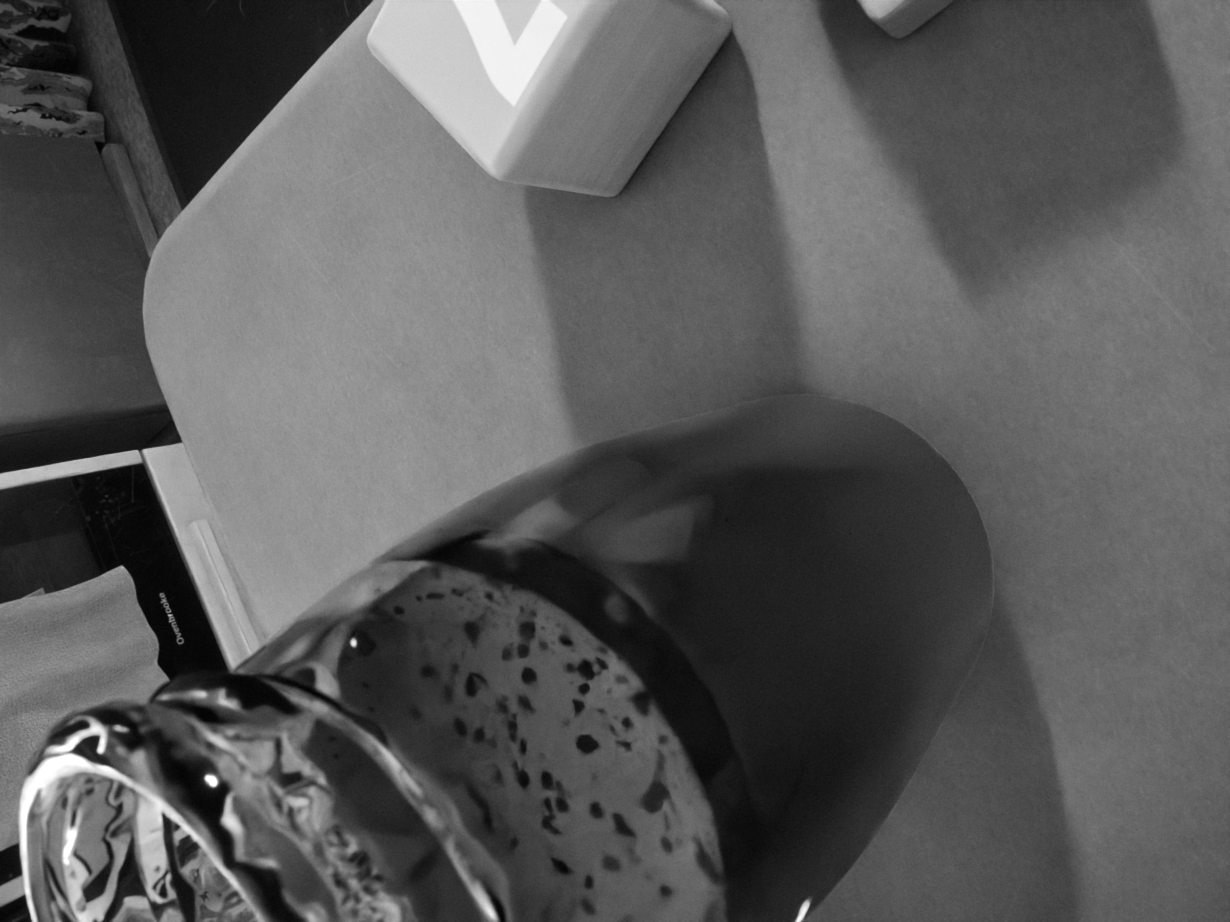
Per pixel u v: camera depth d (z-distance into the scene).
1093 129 0.135
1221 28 0.123
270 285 0.240
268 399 0.249
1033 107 0.139
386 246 0.216
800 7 0.156
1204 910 0.145
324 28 1.202
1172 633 0.142
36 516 1.140
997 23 0.140
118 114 1.491
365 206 0.217
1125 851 0.152
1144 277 0.136
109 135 1.515
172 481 1.309
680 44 0.153
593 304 0.189
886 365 0.159
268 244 0.238
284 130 0.227
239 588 1.325
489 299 0.203
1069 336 0.143
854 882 0.181
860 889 0.180
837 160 0.157
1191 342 0.134
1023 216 0.143
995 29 0.140
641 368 0.185
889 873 0.177
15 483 1.131
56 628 1.044
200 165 1.386
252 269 0.243
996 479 0.153
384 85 0.208
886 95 0.151
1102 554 0.146
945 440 0.156
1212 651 0.139
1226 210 0.128
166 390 0.275
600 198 0.183
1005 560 0.155
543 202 0.191
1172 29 0.126
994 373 0.150
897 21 0.138
